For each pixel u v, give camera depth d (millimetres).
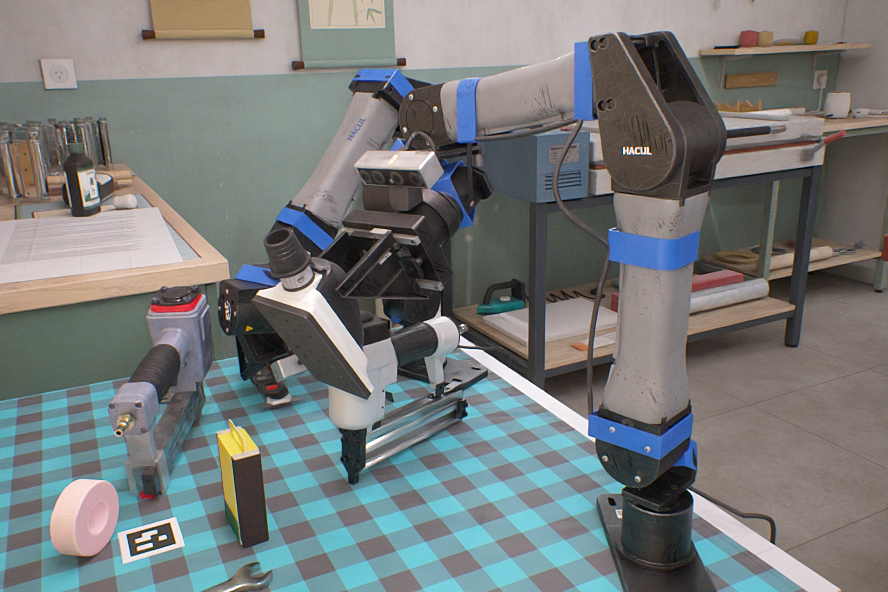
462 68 2919
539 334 2495
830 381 2798
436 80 2882
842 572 1806
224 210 2644
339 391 810
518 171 2405
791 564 717
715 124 613
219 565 730
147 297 1242
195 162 2561
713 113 619
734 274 3213
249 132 2616
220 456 774
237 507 752
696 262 3661
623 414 670
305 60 2626
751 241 3893
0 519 815
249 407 1050
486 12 2907
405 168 709
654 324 633
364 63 2711
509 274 3262
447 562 724
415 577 705
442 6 2821
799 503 2072
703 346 3143
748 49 3288
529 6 2984
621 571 690
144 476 820
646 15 3247
